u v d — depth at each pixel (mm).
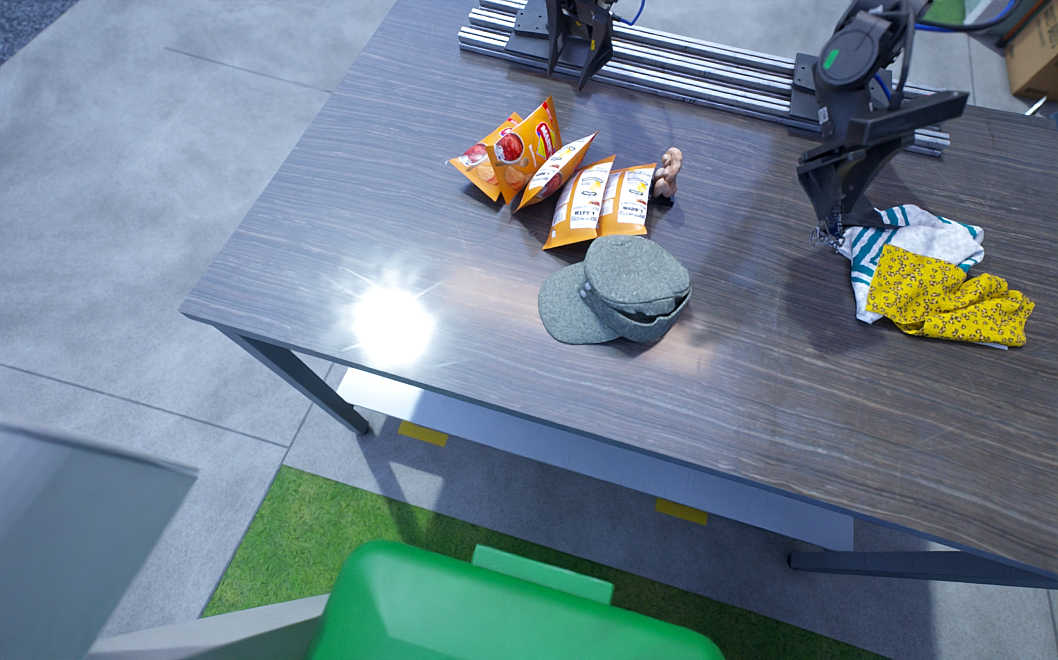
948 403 735
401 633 523
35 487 318
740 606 1338
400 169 886
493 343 745
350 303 764
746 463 683
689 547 1397
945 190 919
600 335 744
